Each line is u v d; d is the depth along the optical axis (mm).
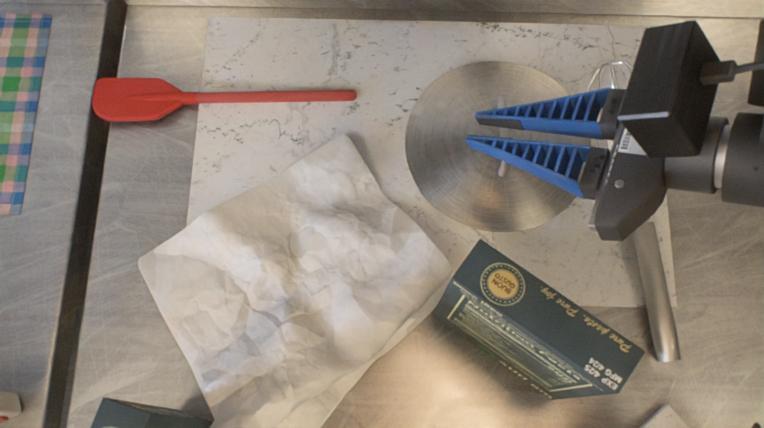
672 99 395
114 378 671
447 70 759
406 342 679
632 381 667
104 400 480
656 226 708
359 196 717
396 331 681
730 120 744
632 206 466
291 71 760
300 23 776
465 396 665
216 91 753
